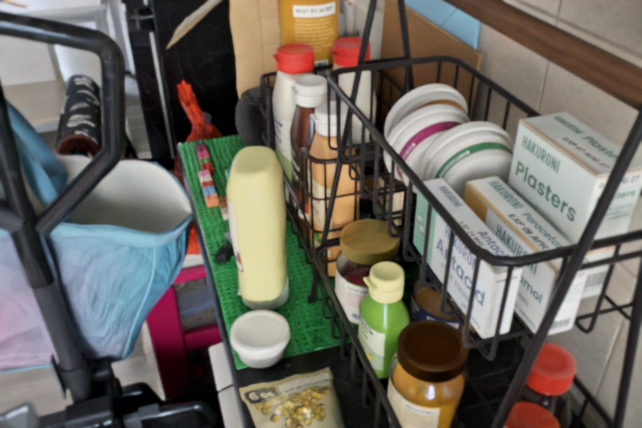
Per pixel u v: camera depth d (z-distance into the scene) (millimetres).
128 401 1079
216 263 752
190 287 1468
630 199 349
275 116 800
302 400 536
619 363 502
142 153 2919
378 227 604
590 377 543
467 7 385
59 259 843
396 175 487
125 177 1008
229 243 784
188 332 1316
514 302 350
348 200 657
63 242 828
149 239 869
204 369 1465
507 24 348
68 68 3220
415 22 728
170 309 1256
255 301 671
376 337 544
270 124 802
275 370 610
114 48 673
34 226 758
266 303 671
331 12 814
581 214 348
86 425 900
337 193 648
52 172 877
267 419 528
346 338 641
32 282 790
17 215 740
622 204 349
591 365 538
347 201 658
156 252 894
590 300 523
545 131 374
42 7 2484
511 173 408
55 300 822
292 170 762
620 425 409
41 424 999
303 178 668
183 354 1335
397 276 525
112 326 951
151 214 1049
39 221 758
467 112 521
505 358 619
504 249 347
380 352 553
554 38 314
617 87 275
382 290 525
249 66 1075
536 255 311
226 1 1356
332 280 719
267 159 598
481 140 430
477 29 610
